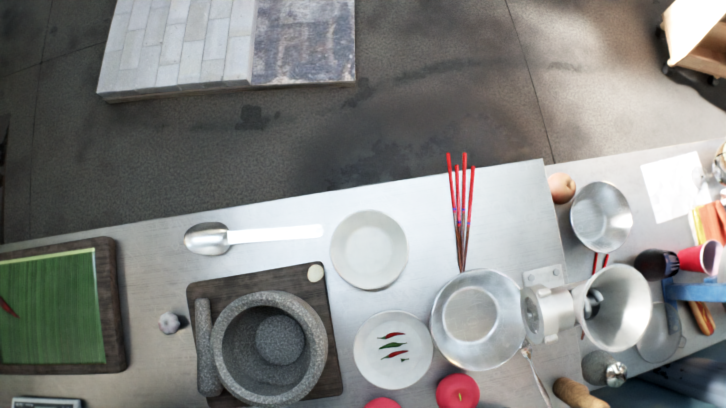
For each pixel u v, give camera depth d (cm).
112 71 160.2
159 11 165.8
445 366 71.5
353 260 75.0
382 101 168.6
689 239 95.2
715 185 98.1
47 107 170.4
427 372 71.3
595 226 95.8
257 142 165.5
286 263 75.3
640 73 171.9
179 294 74.1
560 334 72.3
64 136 167.2
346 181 162.2
